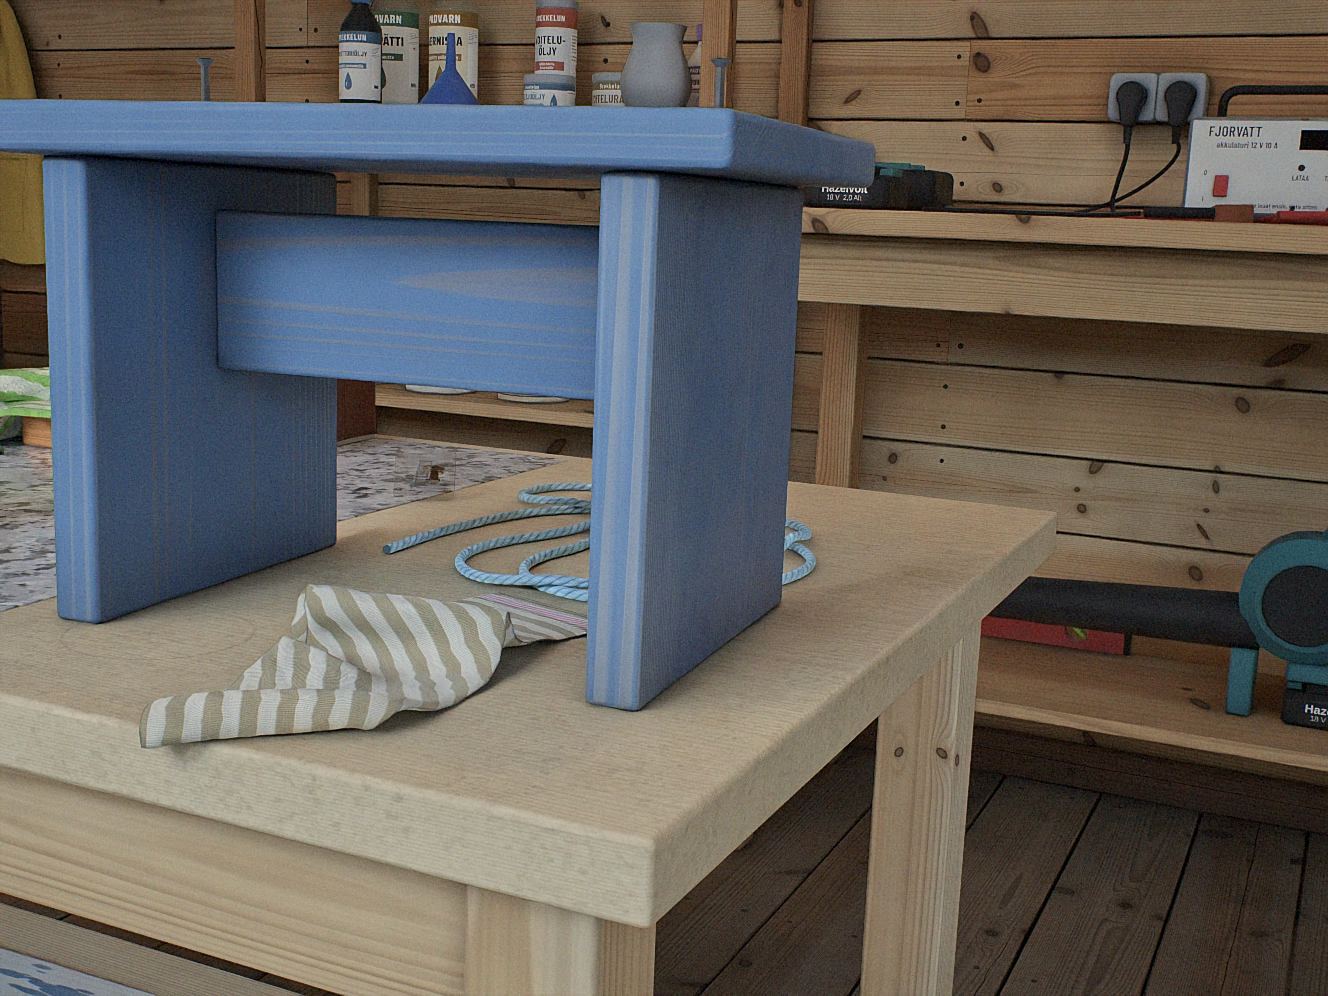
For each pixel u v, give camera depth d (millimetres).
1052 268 1776
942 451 2350
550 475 1028
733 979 1706
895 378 2365
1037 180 2229
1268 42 2072
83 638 612
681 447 559
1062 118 2201
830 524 899
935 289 1838
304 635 594
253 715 502
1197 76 2075
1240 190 1887
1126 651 2151
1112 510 2254
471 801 461
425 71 2640
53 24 2980
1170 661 2131
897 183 1889
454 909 531
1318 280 1658
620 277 521
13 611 647
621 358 526
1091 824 2191
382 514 878
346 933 553
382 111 534
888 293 1864
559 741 514
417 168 622
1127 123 2100
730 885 1947
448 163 531
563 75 2236
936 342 2328
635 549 535
